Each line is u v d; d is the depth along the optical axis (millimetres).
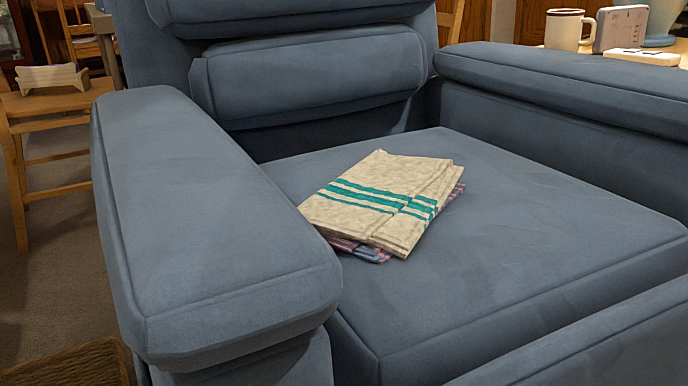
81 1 3061
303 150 1093
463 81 1066
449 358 485
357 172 729
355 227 599
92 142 671
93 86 1809
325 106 1010
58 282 1491
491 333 504
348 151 922
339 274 369
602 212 666
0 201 2061
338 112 1039
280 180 819
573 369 472
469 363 494
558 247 591
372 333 487
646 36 1232
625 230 622
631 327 508
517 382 451
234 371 365
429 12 1173
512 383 448
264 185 464
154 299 319
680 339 544
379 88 1033
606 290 564
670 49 1193
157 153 530
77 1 3052
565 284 556
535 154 920
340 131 1122
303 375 383
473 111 1051
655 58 1020
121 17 920
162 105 722
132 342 320
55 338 1260
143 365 544
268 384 372
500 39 4237
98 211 489
